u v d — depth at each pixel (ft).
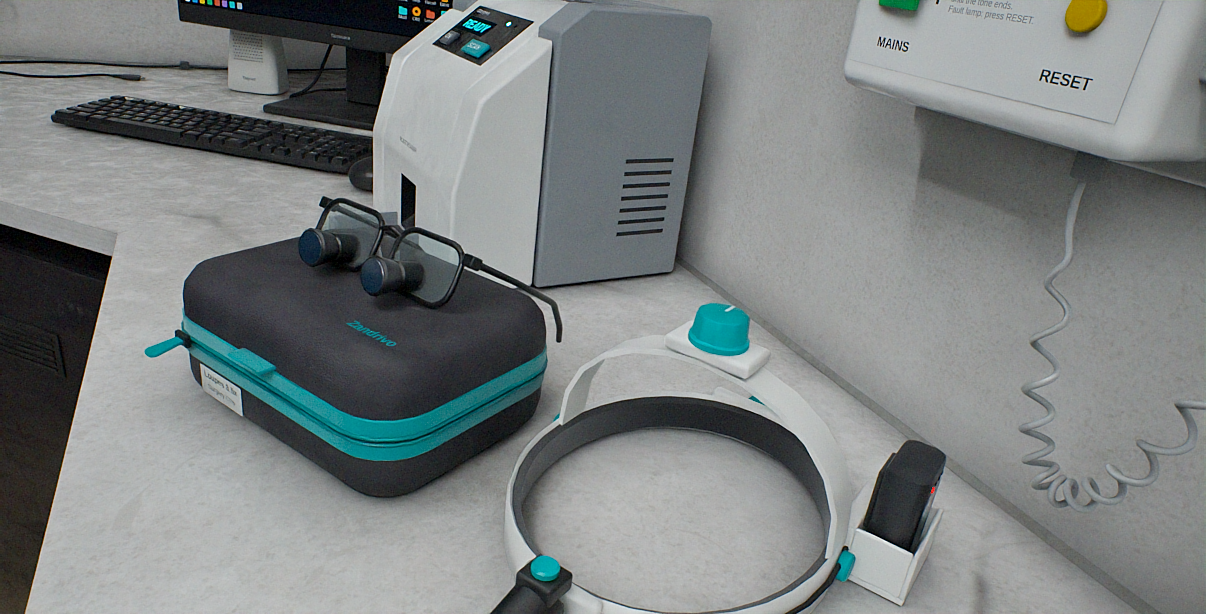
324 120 4.167
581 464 1.684
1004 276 1.674
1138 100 1.128
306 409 1.464
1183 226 1.357
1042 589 1.488
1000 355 1.698
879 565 1.401
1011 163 1.639
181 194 2.929
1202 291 1.338
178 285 2.239
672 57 2.374
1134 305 1.439
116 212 2.692
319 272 1.705
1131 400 1.457
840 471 1.359
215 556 1.328
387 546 1.396
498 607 1.128
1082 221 1.513
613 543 1.471
